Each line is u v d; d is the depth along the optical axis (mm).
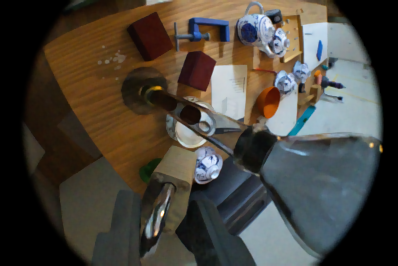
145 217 74
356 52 746
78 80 232
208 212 67
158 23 239
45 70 618
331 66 1700
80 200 750
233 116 510
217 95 440
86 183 840
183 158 87
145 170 354
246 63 470
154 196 70
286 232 491
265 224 548
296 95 743
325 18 824
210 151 489
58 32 592
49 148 749
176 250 538
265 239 497
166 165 74
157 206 52
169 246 557
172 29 304
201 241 57
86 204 731
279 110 667
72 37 199
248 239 517
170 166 74
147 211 73
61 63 203
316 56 801
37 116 657
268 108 589
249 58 471
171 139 400
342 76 1400
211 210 68
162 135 381
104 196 771
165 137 388
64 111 762
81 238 579
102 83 262
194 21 303
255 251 469
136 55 282
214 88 425
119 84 283
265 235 510
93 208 714
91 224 643
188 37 316
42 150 706
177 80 356
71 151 851
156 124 361
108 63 256
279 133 747
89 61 233
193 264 478
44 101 665
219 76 421
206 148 474
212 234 55
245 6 391
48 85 656
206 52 374
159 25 241
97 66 246
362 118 819
